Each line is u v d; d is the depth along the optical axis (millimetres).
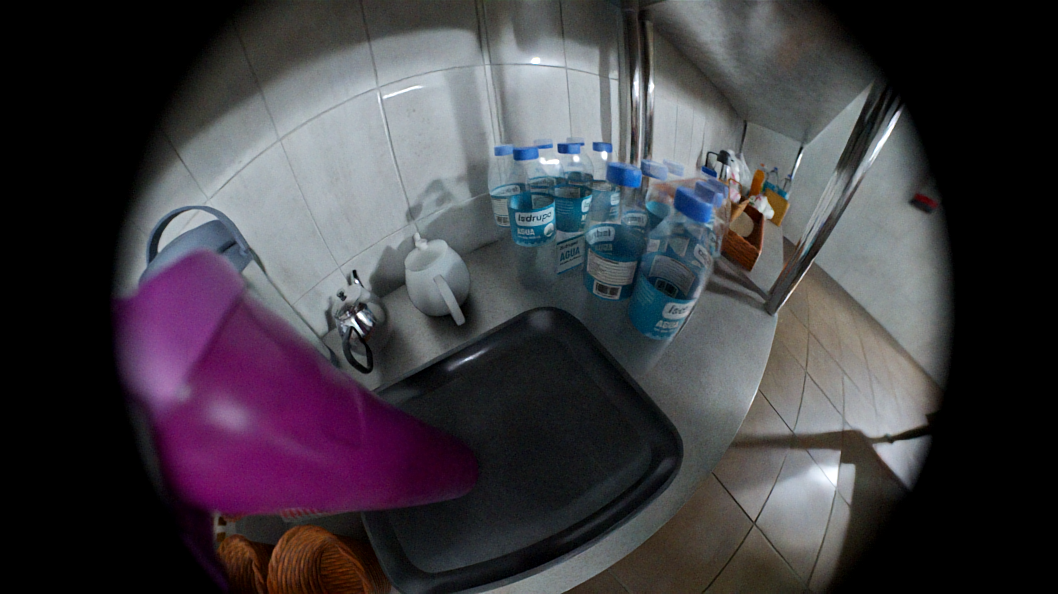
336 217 267
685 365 256
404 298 395
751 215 594
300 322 215
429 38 129
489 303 366
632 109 352
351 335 252
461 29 137
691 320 305
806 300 475
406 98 203
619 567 157
